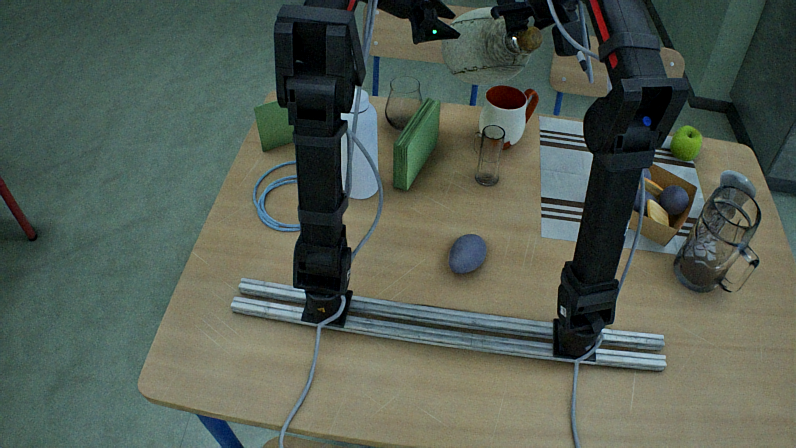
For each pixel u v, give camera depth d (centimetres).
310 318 88.1
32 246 195.0
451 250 95.6
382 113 126.3
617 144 62.4
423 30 85.3
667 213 104.3
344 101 65.2
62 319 174.2
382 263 98.7
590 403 81.3
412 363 86.1
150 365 84.2
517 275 97.3
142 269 189.7
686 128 115.7
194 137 236.8
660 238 100.5
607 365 85.2
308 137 68.9
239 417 79.4
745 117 230.7
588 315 79.8
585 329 80.5
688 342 87.9
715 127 249.2
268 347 87.3
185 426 152.6
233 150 231.1
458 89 260.7
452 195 109.8
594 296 75.5
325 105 65.8
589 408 80.8
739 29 222.2
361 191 107.1
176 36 295.6
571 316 81.1
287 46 62.3
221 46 286.6
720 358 85.6
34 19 324.5
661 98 60.6
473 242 94.5
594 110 62.1
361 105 93.7
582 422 79.3
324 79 64.6
